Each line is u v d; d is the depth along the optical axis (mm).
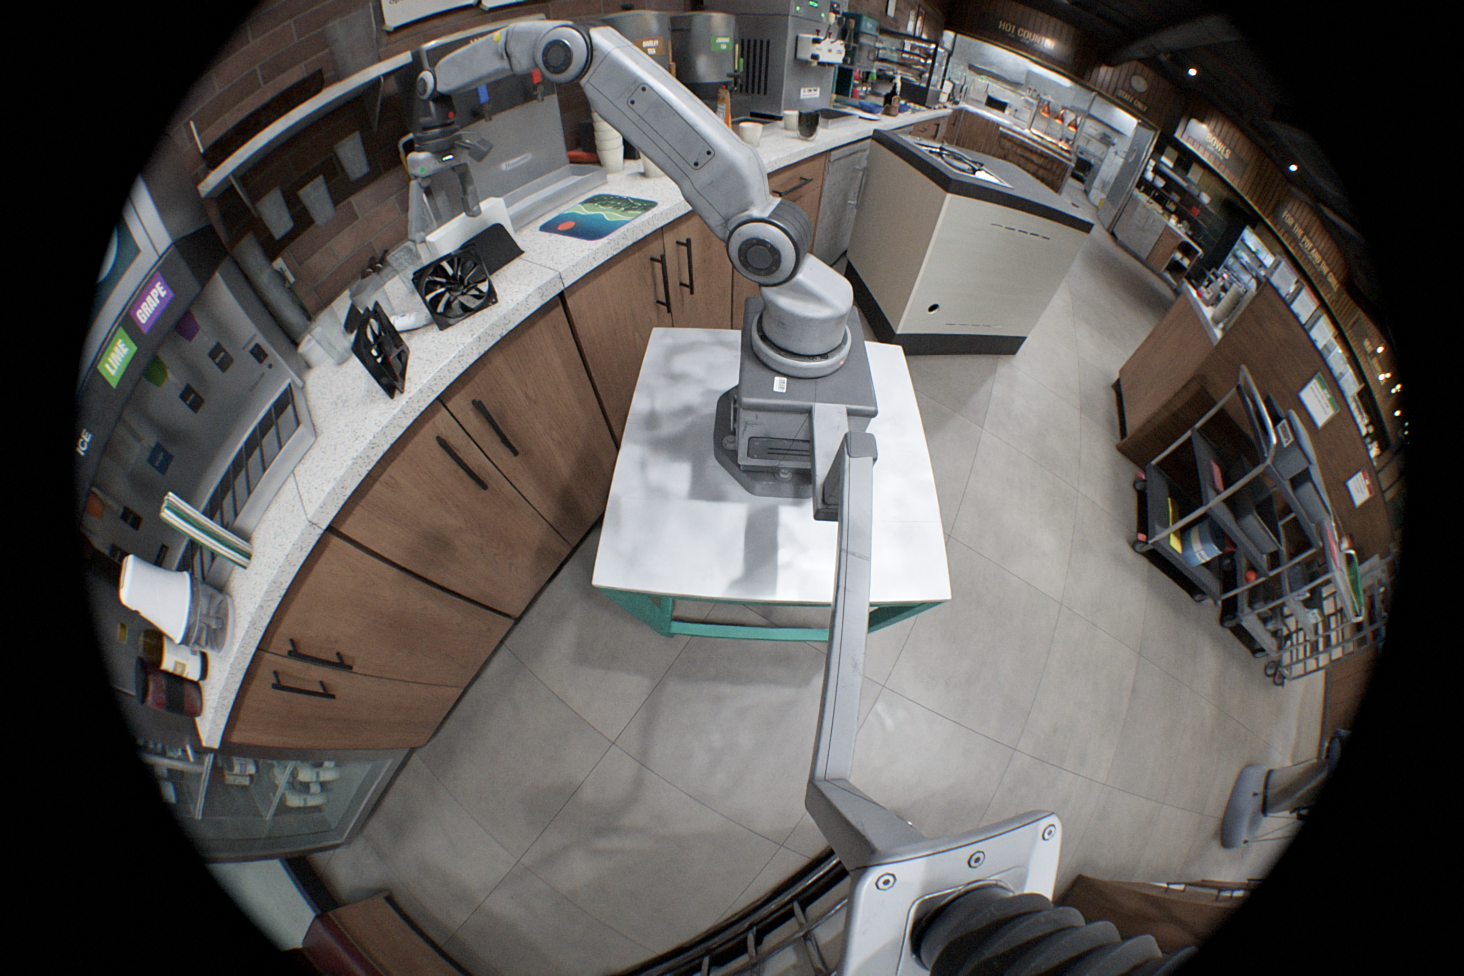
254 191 275
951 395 1687
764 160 944
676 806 878
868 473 294
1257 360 671
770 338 447
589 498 1133
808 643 1151
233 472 340
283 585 323
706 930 639
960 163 1140
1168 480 1295
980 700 1029
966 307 1551
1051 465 1511
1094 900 401
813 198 1356
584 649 1112
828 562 568
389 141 544
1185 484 1326
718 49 862
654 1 806
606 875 728
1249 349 689
